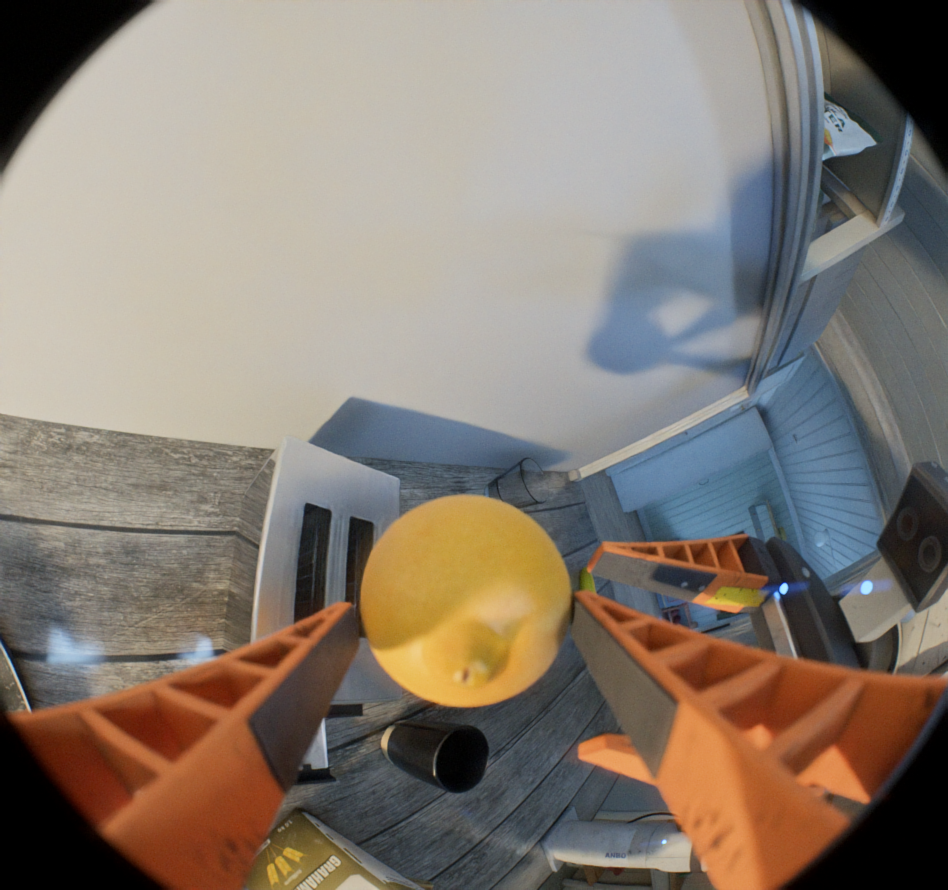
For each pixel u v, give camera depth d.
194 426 0.260
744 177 0.149
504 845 0.264
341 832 0.174
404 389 0.326
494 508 0.089
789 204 0.148
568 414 0.519
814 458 1.884
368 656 0.205
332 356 0.249
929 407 0.407
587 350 0.349
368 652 0.206
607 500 3.615
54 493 0.138
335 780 0.201
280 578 0.187
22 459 0.111
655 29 0.061
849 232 0.262
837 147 0.129
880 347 0.636
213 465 0.289
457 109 0.107
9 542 0.080
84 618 0.125
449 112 0.108
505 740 0.387
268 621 0.167
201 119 0.066
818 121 0.065
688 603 3.775
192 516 0.252
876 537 0.978
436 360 0.297
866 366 0.772
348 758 0.239
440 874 0.187
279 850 0.106
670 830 0.222
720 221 0.194
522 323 0.279
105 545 0.169
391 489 0.293
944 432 0.337
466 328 0.267
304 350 0.231
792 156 0.105
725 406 0.717
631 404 0.561
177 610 0.202
